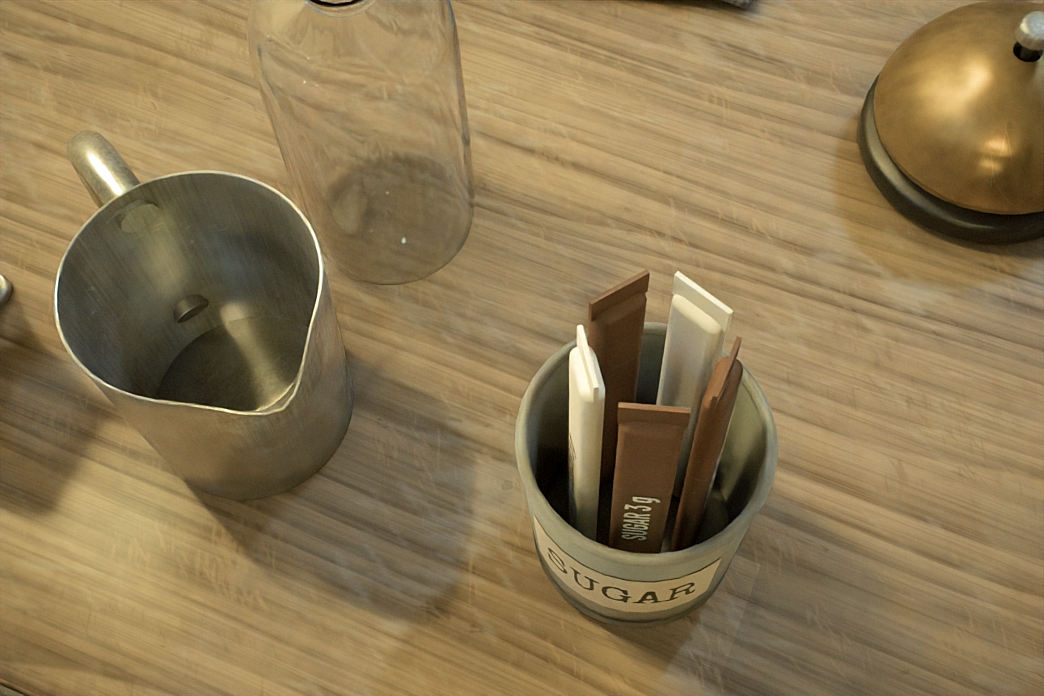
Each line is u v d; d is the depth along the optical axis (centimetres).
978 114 43.3
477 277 46.1
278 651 40.5
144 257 40.2
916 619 40.3
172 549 42.0
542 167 48.1
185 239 40.7
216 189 38.8
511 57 50.3
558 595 40.9
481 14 51.3
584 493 35.9
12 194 48.2
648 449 30.7
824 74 49.5
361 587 41.3
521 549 41.6
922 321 44.8
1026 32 42.2
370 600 41.1
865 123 47.1
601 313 31.3
